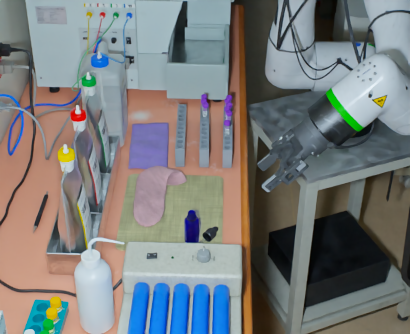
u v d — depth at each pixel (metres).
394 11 1.622
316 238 2.505
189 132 2.002
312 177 1.983
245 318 1.478
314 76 2.034
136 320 1.354
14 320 1.468
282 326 2.384
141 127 2.011
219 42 2.258
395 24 1.616
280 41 1.906
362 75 1.453
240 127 2.023
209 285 1.434
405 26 1.615
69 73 2.097
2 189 1.798
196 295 1.408
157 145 1.944
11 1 2.026
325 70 2.021
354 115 1.464
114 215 1.725
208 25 2.247
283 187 3.132
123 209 1.740
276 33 1.946
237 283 1.429
